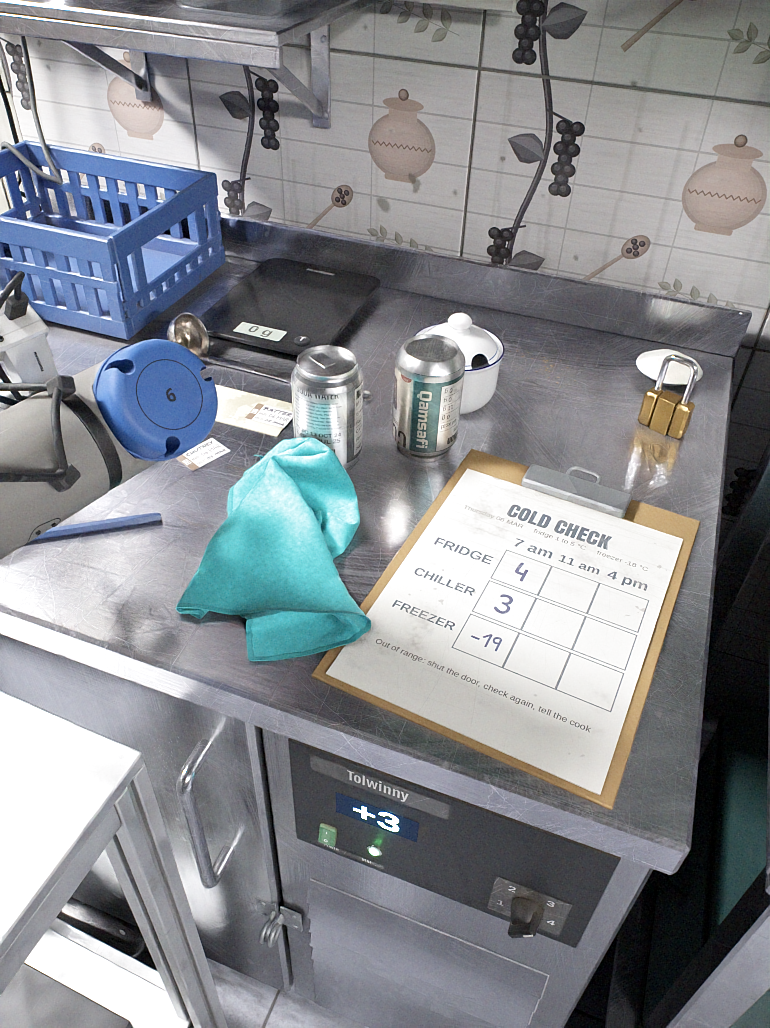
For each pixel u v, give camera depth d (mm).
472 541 709
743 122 846
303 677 601
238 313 982
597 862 598
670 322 971
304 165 1052
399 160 1003
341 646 619
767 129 842
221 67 1011
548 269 1021
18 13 772
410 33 908
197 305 1031
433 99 943
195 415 426
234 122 1050
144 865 727
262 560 667
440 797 621
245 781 722
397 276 1065
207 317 972
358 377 723
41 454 388
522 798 540
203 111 1056
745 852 894
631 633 636
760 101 829
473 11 872
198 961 940
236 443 815
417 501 756
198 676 600
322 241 1072
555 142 925
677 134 875
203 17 735
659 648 627
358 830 707
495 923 731
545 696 588
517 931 663
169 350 420
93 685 712
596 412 876
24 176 1110
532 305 1022
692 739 571
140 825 697
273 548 673
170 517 729
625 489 779
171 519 727
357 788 660
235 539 680
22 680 759
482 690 590
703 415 878
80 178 1192
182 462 788
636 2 815
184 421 422
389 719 576
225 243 1129
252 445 813
